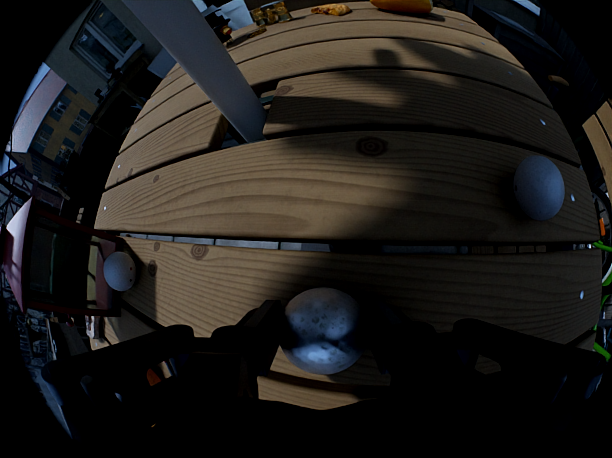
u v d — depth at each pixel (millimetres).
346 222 122
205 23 76
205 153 187
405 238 112
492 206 100
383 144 129
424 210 112
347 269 115
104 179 1776
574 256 65
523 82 108
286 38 215
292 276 122
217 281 134
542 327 67
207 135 181
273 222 134
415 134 126
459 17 167
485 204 102
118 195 224
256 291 125
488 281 91
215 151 170
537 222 86
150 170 214
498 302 86
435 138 121
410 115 131
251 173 150
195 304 134
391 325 62
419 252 782
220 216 147
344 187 128
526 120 102
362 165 129
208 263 140
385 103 139
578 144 152
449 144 118
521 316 77
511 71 116
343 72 160
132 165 230
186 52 85
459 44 143
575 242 71
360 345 74
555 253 76
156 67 692
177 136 202
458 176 111
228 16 1141
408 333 53
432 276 102
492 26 454
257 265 129
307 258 123
